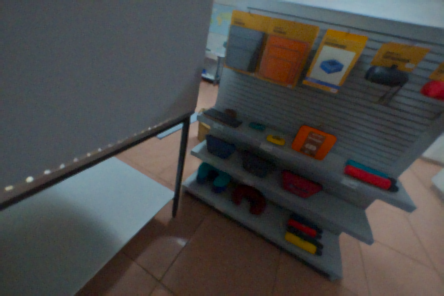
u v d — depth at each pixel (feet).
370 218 5.860
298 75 3.097
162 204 3.767
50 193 3.441
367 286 3.981
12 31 0.894
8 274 2.367
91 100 1.379
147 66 1.717
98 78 1.358
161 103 2.118
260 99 4.003
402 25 2.633
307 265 4.073
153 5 1.513
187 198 4.954
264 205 4.432
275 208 4.776
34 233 2.825
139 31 1.497
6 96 0.967
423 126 2.959
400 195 2.909
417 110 2.916
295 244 3.934
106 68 1.380
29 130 1.116
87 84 1.306
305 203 3.683
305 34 2.768
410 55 2.382
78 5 1.079
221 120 3.716
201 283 3.364
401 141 3.166
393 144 3.234
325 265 3.741
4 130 1.015
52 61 1.078
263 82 3.832
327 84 2.886
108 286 3.044
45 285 2.355
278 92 3.774
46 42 1.020
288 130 3.991
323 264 3.750
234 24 3.205
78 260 2.655
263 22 2.979
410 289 4.134
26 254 2.583
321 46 2.690
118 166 4.406
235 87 4.196
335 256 3.965
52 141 1.255
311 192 3.656
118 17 1.306
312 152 3.292
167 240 3.891
